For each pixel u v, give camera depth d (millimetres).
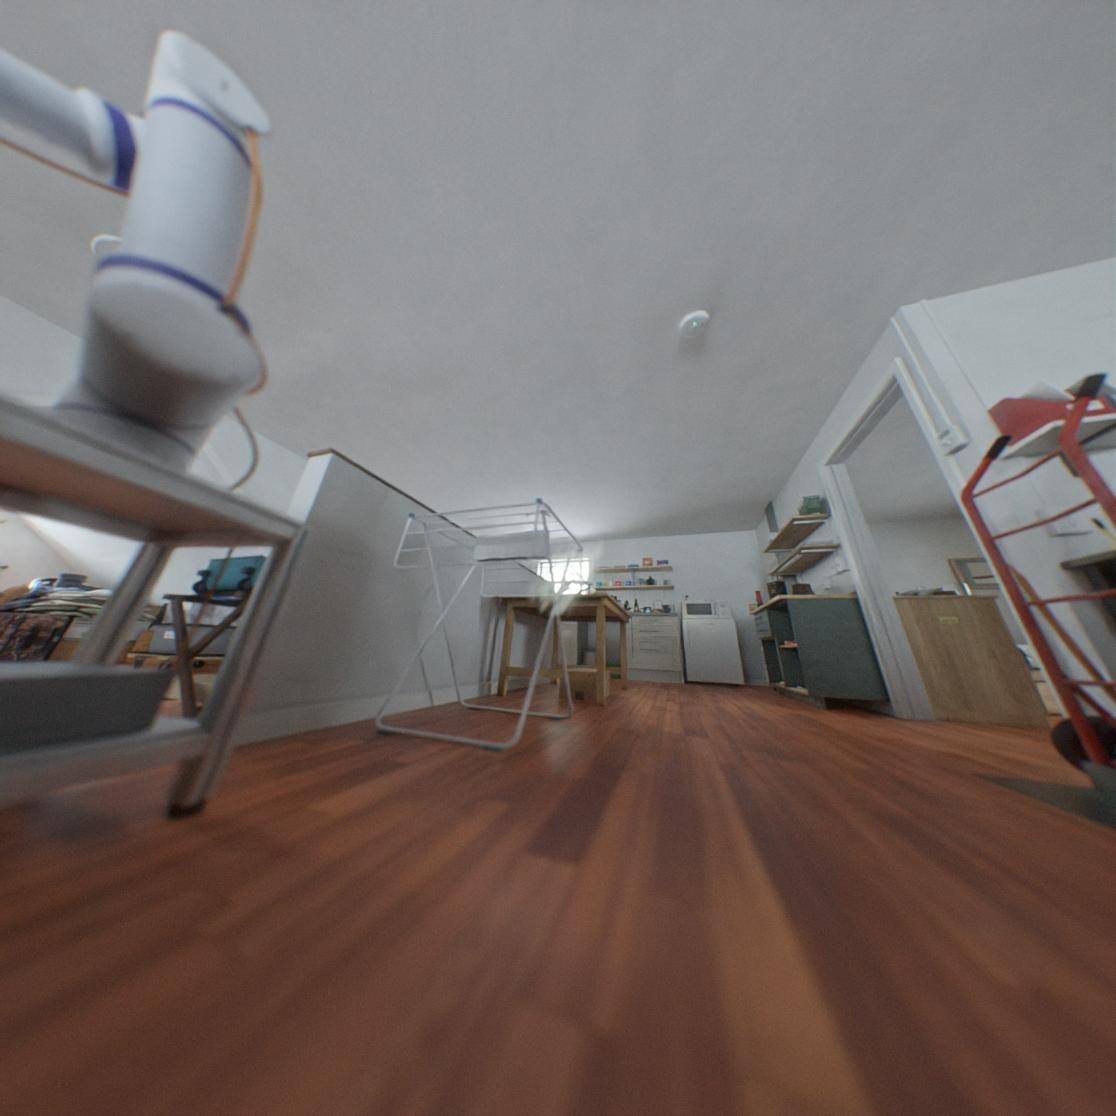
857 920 346
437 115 1057
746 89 982
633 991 262
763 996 263
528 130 1079
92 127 543
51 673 419
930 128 1037
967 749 1122
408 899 346
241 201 557
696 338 1754
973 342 1383
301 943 290
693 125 1053
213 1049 213
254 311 1719
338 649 1081
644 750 932
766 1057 222
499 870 398
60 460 379
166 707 1194
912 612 1948
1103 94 963
